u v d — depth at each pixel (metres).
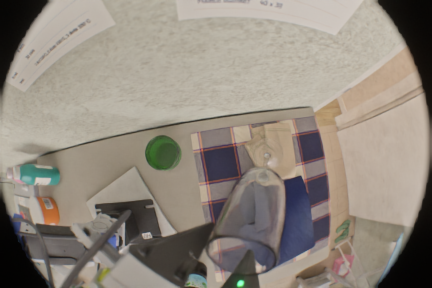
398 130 0.538
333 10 0.093
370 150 0.886
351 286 0.534
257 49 0.183
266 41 0.167
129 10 0.091
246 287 0.091
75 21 0.070
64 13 0.053
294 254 0.359
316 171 0.407
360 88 1.016
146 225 0.361
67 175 0.395
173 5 0.101
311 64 0.218
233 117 0.433
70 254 0.139
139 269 0.063
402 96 0.447
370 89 0.883
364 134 0.941
